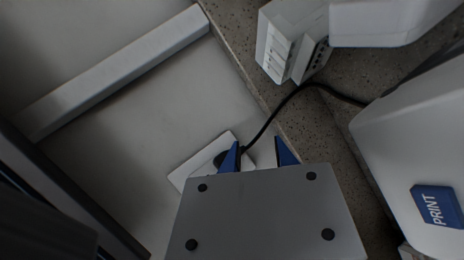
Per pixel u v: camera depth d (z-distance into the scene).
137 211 0.255
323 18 0.174
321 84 0.263
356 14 0.128
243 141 0.281
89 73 0.209
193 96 0.256
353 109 0.258
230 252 0.086
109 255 0.188
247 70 0.251
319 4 0.176
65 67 0.216
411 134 0.096
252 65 0.252
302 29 0.171
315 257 0.079
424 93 0.090
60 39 0.212
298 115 0.278
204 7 0.229
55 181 0.170
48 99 0.202
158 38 0.222
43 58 0.210
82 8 0.214
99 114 0.230
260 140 0.288
